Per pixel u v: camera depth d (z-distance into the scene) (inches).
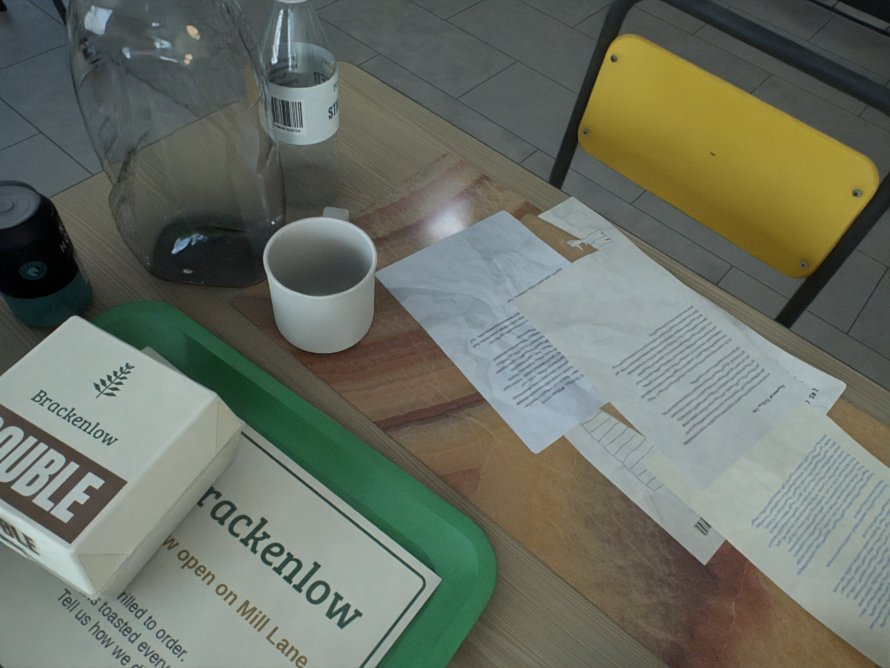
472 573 17.43
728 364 22.87
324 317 19.66
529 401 21.23
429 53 84.93
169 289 22.43
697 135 33.27
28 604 16.32
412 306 22.96
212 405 16.52
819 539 19.58
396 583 17.52
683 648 17.43
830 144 29.41
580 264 24.36
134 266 22.83
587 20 93.74
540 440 20.51
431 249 24.64
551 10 94.30
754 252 33.73
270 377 19.99
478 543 17.73
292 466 19.10
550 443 20.48
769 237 33.04
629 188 73.81
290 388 20.73
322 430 19.16
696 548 19.03
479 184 27.01
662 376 22.21
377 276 23.62
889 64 95.46
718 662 17.32
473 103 79.82
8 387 16.08
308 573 17.44
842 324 65.37
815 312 65.92
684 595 18.24
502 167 27.83
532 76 84.37
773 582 18.71
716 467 20.56
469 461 19.88
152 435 15.75
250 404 19.98
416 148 27.96
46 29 79.44
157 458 15.46
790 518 19.87
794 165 30.92
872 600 18.68
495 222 25.73
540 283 23.82
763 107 30.46
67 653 15.81
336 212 21.40
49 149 67.87
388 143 27.96
